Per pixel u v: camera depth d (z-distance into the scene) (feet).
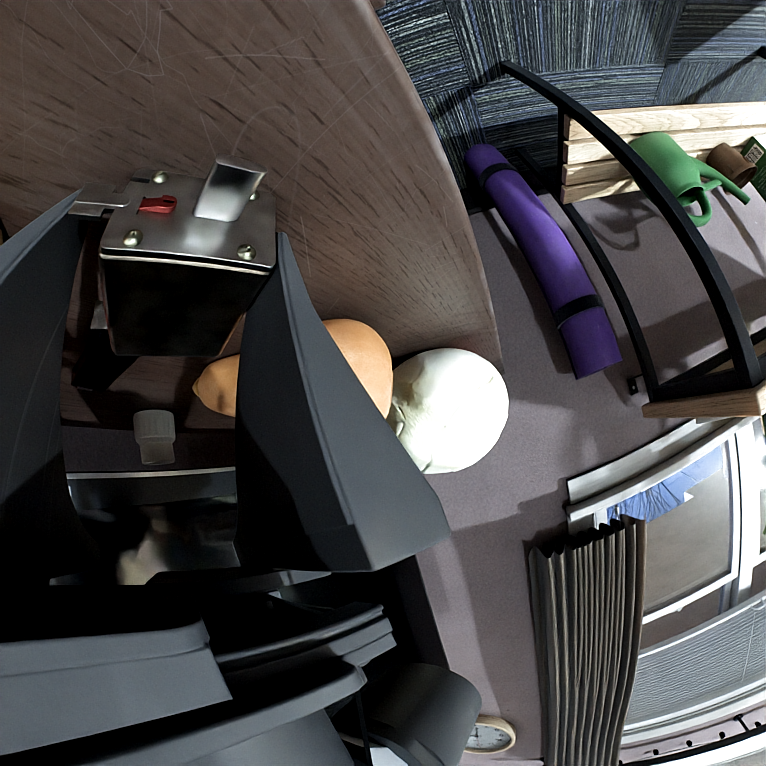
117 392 0.446
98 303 0.179
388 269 0.398
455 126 1.549
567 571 1.446
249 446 0.220
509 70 0.910
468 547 1.999
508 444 2.007
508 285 2.129
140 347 0.204
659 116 0.595
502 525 1.929
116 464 0.752
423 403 0.672
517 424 2.000
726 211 1.078
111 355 0.274
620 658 0.969
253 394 0.212
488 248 2.219
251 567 0.265
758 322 0.974
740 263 1.058
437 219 0.311
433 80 1.102
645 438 1.545
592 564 1.310
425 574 2.090
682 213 0.535
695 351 1.369
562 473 1.811
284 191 0.213
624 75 0.733
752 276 0.986
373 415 0.177
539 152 1.802
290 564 0.183
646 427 1.552
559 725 0.937
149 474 0.429
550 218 1.530
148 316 0.171
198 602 0.200
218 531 0.545
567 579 1.433
